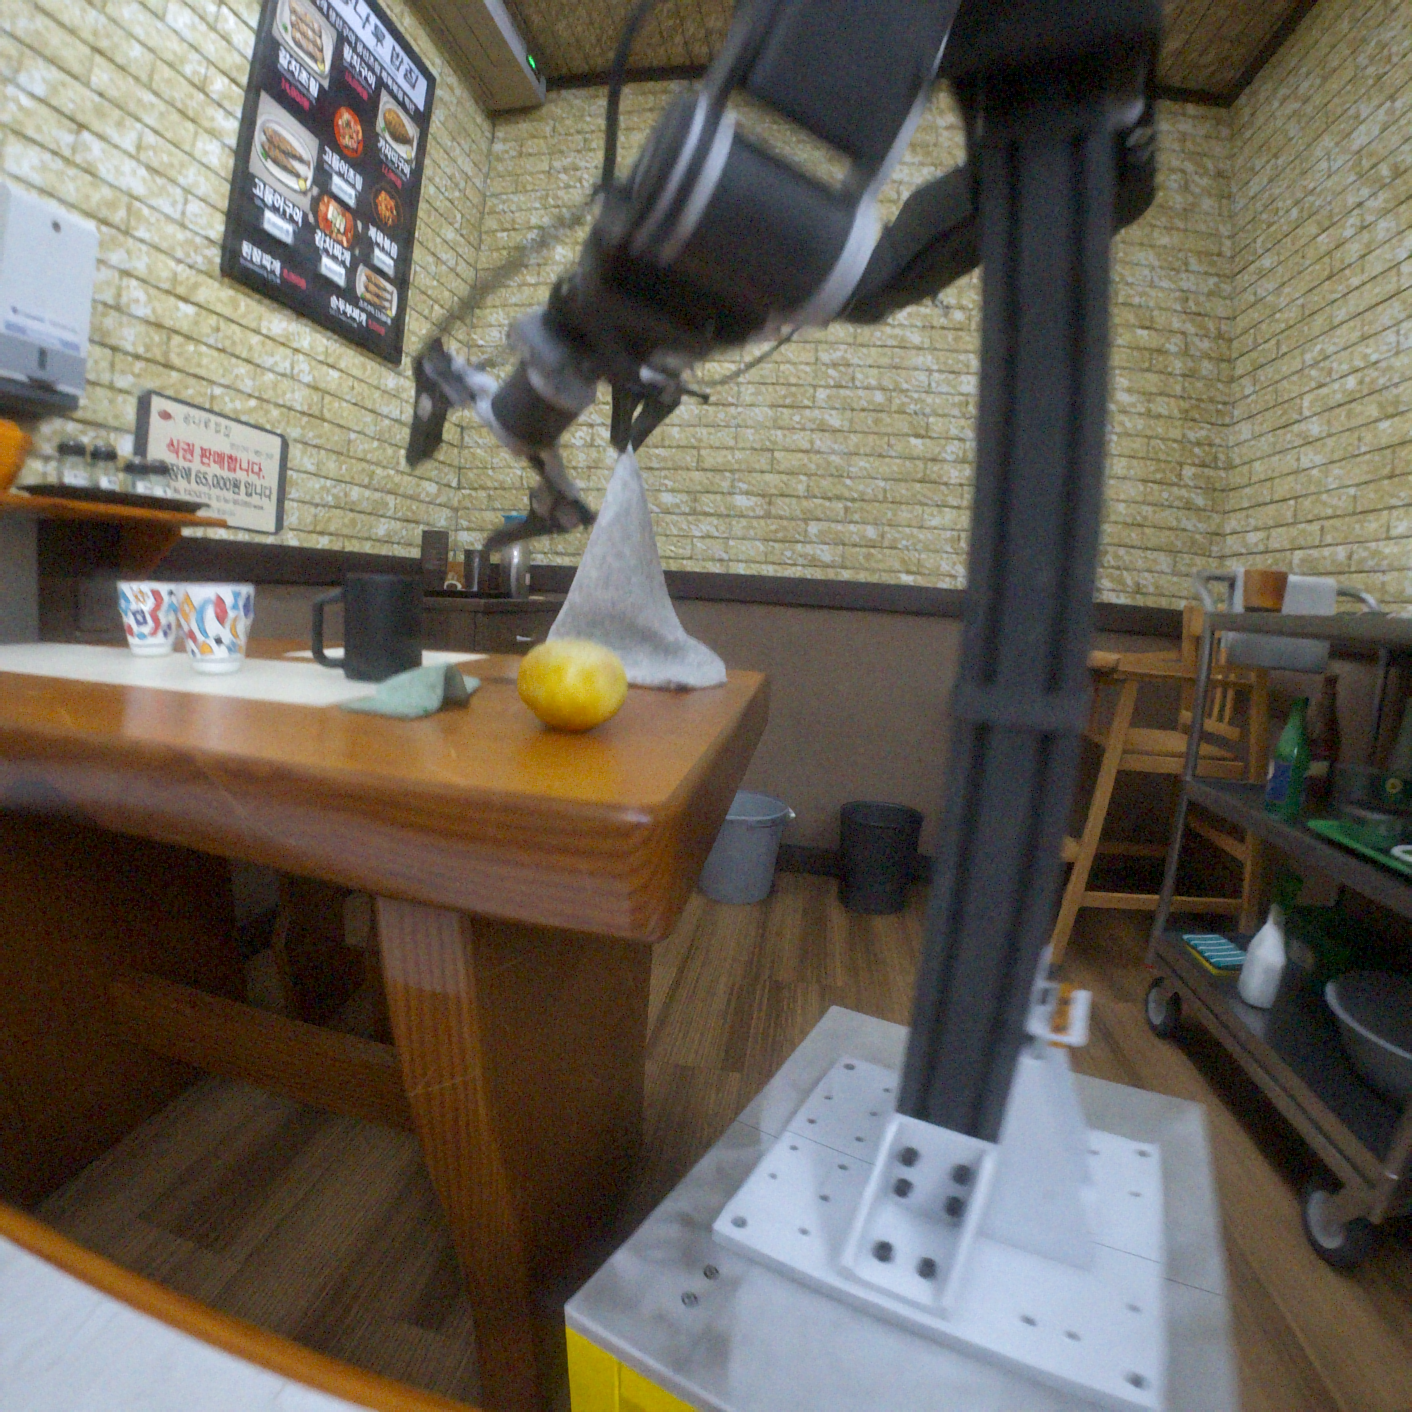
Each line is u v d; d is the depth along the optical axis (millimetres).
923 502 1999
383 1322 633
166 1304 289
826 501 2034
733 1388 260
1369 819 871
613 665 468
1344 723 1333
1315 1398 538
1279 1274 706
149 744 359
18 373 704
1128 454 1899
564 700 451
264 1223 730
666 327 293
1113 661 1495
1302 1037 942
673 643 834
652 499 2097
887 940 1735
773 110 217
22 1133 651
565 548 2151
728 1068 1193
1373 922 1177
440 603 1615
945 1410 248
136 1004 802
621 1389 286
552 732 481
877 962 1617
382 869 350
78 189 804
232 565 1252
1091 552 293
